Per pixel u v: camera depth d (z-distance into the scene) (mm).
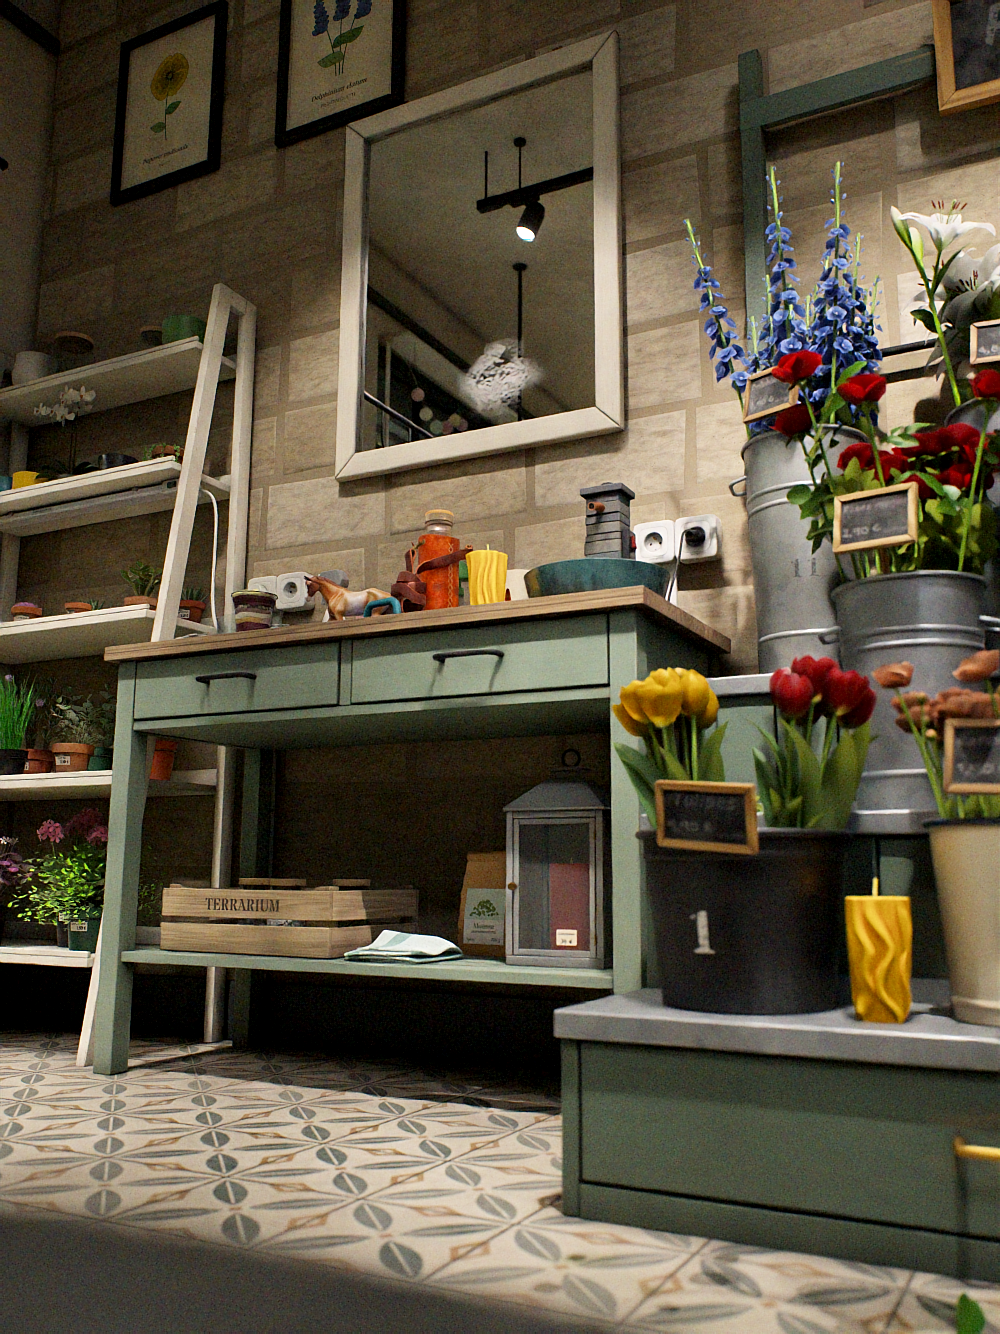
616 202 2390
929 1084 1112
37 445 3173
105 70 3294
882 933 1191
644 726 1457
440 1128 1687
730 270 2283
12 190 3233
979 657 1168
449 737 2302
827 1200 1138
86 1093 1933
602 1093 1262
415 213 2657
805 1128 1158
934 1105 1107
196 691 2148
